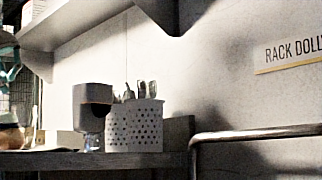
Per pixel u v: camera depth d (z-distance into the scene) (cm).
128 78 159.7
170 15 137.9
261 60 107.4
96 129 122.1
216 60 121.5
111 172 165.5
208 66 124.1
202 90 125.6
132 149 119.3
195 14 130.4
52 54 223.4
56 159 100.3
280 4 103.7
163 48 142.9
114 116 130.0
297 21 99.3
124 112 130.0
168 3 138.0
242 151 111.1
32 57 217.3
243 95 112.2
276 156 101.8
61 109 209.4
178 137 126.2
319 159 91.9
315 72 94.4
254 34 110.3
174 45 138.1
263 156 105.2
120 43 166.4
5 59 225.0
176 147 126.7
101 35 179.9
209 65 123.8
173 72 137.5
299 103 97.5
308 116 95.2
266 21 107.2
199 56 127.7
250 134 92.1
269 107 104.7
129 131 121.0
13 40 140.1
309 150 94.3
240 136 94.5
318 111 93.1
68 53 207.0
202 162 123.4
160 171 121.1
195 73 128.7
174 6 138.8
